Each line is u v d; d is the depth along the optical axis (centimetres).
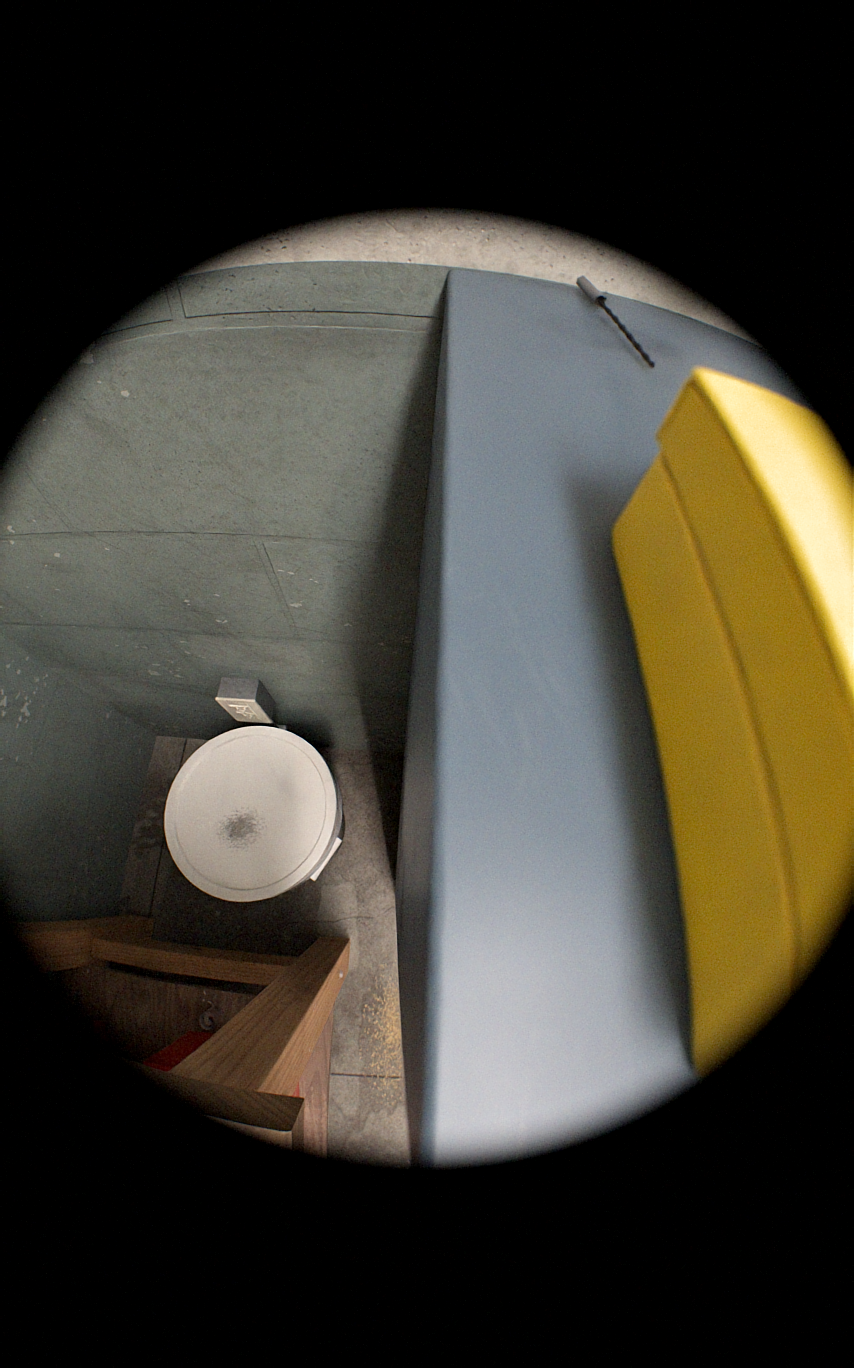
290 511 37.4
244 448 31.2
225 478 33.9
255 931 95.7
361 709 85.3
